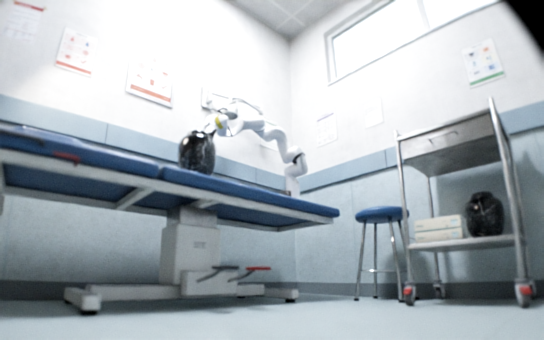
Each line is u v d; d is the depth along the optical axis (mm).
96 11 1793
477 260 1589
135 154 1865
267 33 2898
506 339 554
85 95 1702
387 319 959
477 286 1565
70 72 1656
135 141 1853
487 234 1346
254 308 1331
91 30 1761
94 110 1729
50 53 1587
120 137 1793
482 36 1630
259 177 2508
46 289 1445
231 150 2380
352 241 2259
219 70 2416
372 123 2230
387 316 1033
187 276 1352
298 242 2686
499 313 946
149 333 716
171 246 1441
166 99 2055
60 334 645
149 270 1822
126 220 1774
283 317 1037
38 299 1414
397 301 1659
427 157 1460
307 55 2873
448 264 1713
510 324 718
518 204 1382
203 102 2238
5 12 1416
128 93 1883
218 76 2399
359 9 2427
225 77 2447
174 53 2139
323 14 2751
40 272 1444
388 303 1547
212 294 1423
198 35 2323
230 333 737
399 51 2099
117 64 1855
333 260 2372
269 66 2837
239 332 751
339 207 2388
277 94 2851
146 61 1989
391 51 2141
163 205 1648
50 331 670
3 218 1365
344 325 858
